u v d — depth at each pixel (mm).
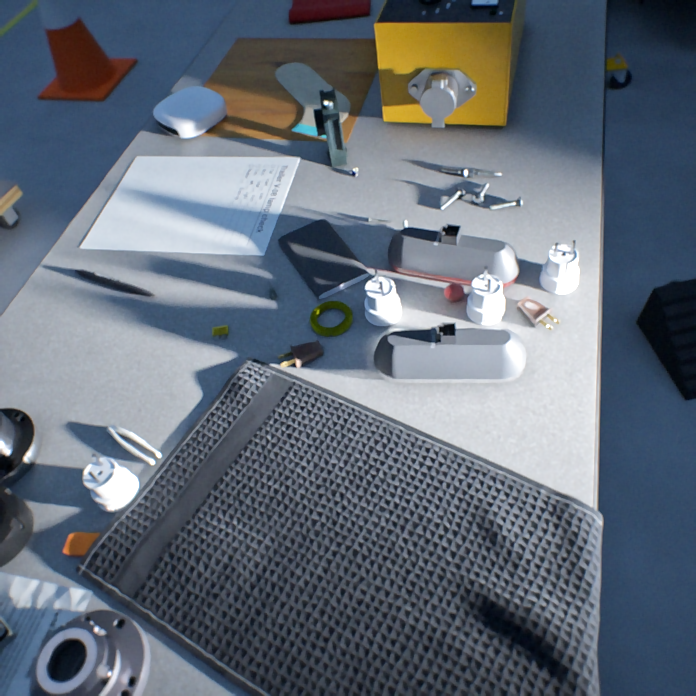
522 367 679
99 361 780
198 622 569
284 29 1271
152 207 958
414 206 890
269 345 763
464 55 899
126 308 831
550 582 555
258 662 543
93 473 611
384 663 531
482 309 731
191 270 862
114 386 752
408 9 909
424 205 889
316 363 738
